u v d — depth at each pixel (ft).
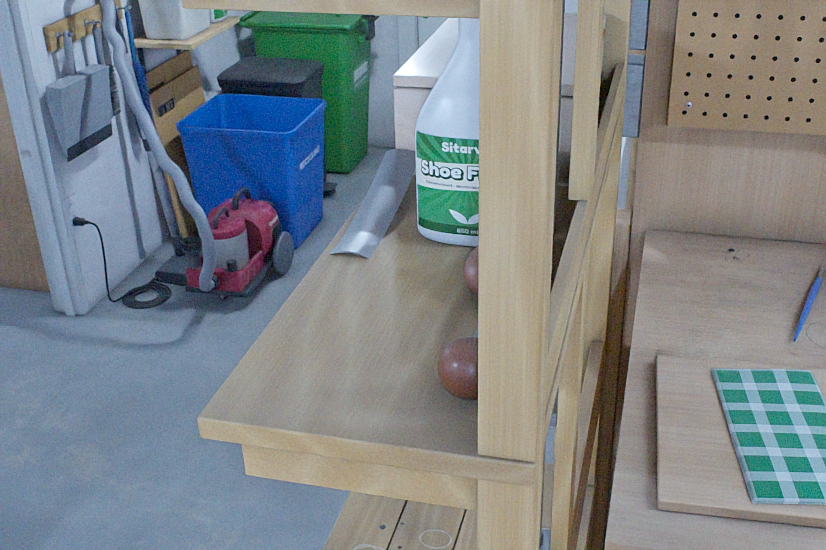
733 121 4.110
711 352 3.576
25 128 8.956
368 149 13.827
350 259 2.865
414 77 3.258
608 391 5.008
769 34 3.913
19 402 8.546
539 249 1.798
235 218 9.903
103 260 10.128
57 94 8.722
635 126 4.328
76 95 8.943
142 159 10.688
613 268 4.682
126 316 9.833
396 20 13.007
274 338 2.486
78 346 9.348
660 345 3.627
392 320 2.550
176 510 7.262
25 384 8.793
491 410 1.993
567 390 3.145
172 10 9.969
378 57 13.312
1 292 10.349
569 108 3.171
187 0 1.775
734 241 4.372
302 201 10.953
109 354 9.207
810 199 4.269
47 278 9.806
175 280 10.398
